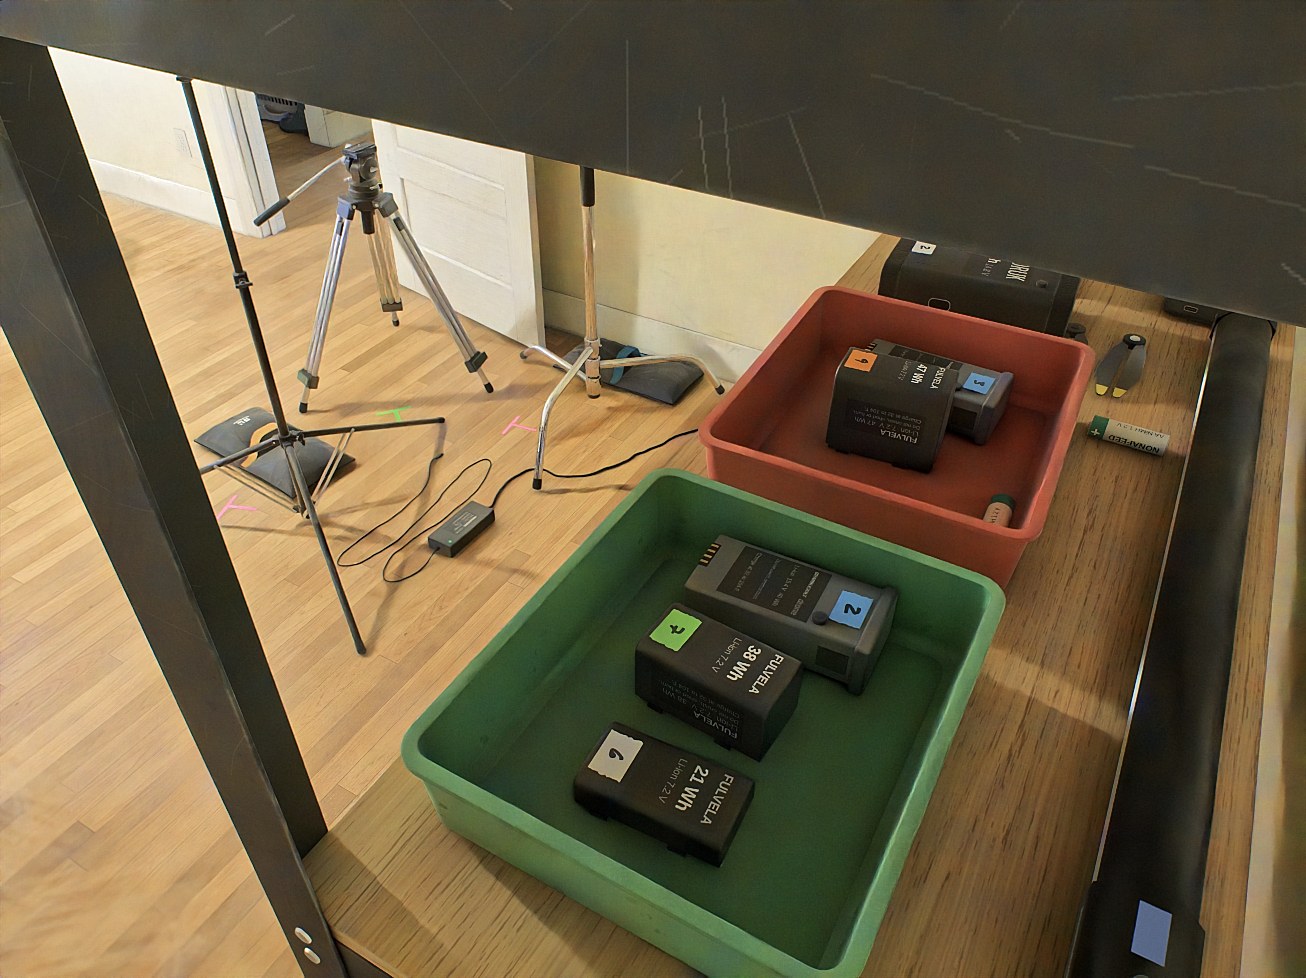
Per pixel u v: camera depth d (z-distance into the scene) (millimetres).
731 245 3034
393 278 3357
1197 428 621
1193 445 607
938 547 527
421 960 377
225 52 147
